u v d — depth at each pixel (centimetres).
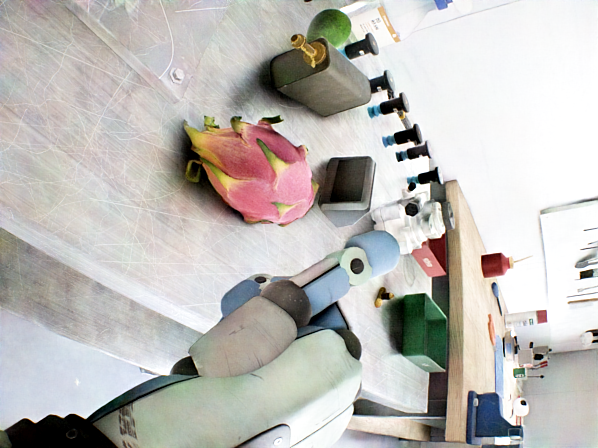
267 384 11.0
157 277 27.6
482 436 83.5
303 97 46.5
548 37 69.2
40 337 91.2
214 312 31.6
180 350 107.2
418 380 70.1
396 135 71.7
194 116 33.3
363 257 14.8
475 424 86.1
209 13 34.9
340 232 52.6
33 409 84.6
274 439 10.7
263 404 10.7
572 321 195.9
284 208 31.9
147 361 97.3
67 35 23.3
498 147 99.4
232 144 29.6
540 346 246.7
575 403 234.1
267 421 10.6
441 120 95.3
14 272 72.3
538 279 161.2
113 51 26.7
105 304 90.4
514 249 142.5
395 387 60.4
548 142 94.0
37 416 85.0
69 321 81.4
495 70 79.5
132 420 9.4
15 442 7.4
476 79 82.7
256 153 29.7
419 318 65.3
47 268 79.2
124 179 26.4
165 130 30.3
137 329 96.8
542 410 245.0
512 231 132.3
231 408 10.2
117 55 27.0
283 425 10.8
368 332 55.0
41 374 89.0
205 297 31.1
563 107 83.4
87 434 8.5
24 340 87.2
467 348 92.1
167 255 28.7
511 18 67.9
